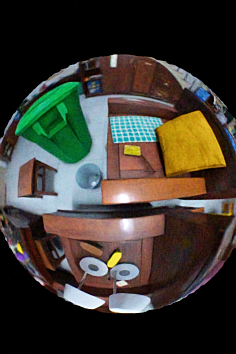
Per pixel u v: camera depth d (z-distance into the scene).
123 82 0.824
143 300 0.088
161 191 0.334
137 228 0.305
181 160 0.340
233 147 0.112
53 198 0.777
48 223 0.280
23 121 0.128
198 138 0.248
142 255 0.388
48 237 0.474
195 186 0.349
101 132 0.941
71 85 0.193
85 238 0.285
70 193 0.801
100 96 1.125
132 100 0.438
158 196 0.330
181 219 0.212
